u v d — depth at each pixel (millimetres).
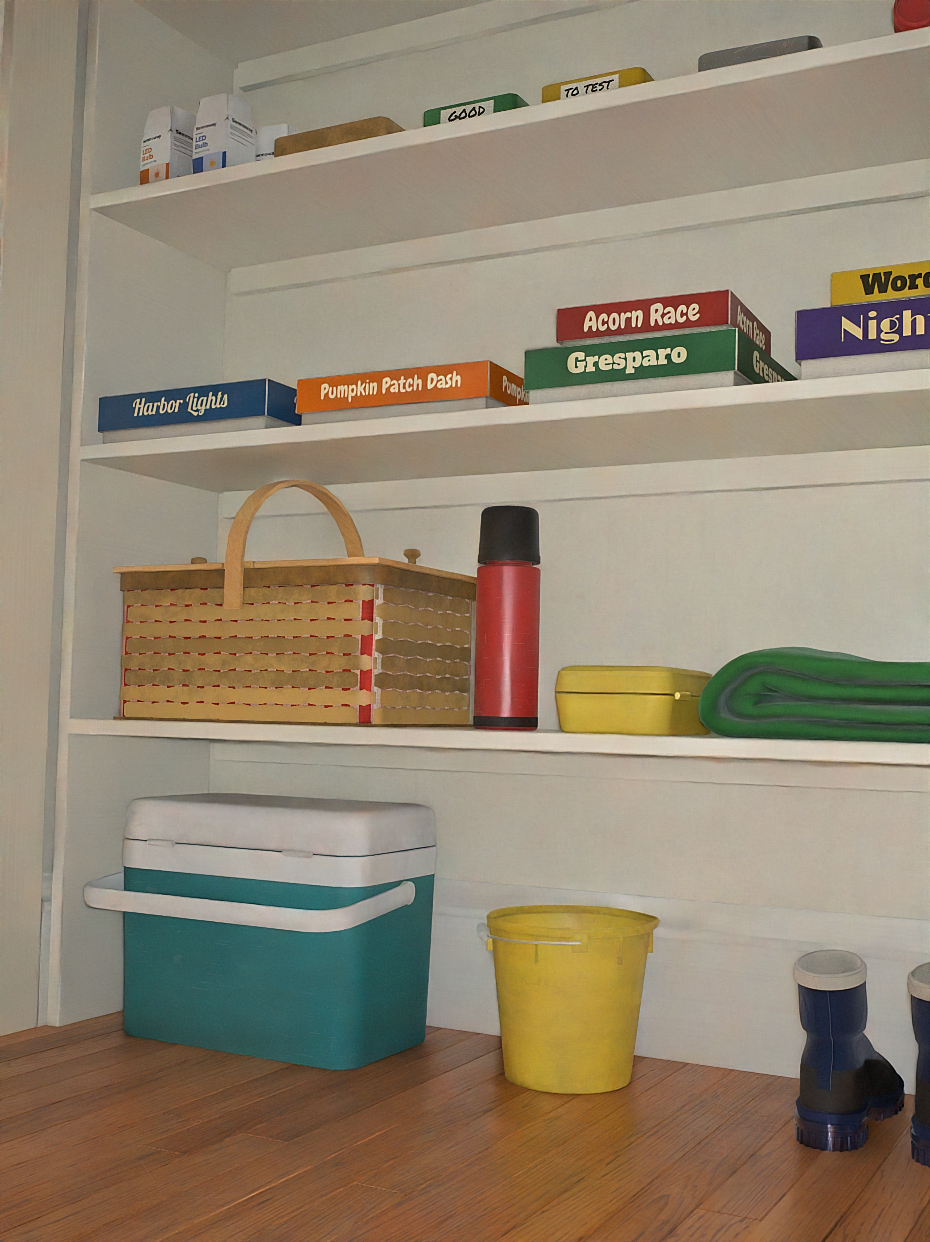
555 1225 1144
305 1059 1633
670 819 1740
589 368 1512
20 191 1781
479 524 1893
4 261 1756
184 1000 1720
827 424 1508
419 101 1982
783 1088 1584
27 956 1782
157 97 1984
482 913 1830
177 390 1780
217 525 2099
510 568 1628
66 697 1828
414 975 1736
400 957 1705
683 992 1700
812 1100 1367
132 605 1799
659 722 1489
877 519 1645
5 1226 1112
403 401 1621
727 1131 1414
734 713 1440
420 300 1960
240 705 1707
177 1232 1109
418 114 1981
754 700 1425
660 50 1813
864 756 1340
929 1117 1315
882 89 1452
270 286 2061
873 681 1372
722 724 1428
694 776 1710
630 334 1529
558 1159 1315
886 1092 1473
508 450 1701
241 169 1742
